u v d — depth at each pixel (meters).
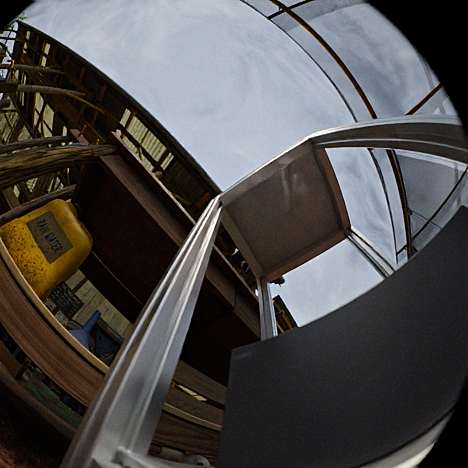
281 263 0.619
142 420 0.082
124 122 2.282
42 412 0.331
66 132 2.837
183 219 0.626
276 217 0.557
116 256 0.790
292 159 0.422
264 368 0.103
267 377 0.096
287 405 0.071
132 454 0.058
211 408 0.409
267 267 0.656
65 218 0.343
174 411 0.244
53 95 1.758
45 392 0.496
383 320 0.060
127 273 0.827
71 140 0.842
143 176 0.574
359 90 0.771
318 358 0.081
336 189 0.420
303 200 0.503
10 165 0.171
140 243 0.720
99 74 1.626
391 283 0.068
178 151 2.234
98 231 0.742
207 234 0.338
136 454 0.063
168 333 0.151
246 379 0.105
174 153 2.321
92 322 0.356
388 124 0.091
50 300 2.371
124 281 0.862
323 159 0.391
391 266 0.250
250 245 0.629
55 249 0.300
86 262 0.760
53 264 0.286
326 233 0.532
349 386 0.053
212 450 0.232
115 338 2.445
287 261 0.601
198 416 0.366
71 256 0.336
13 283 0.147
